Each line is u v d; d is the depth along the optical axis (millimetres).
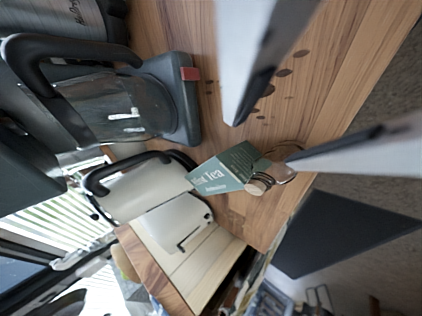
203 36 148
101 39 204
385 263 1073
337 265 1437
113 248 516
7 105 171
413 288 1047
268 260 433
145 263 417
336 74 103
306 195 1167
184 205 410
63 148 228
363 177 829
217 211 432
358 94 102
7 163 99
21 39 85
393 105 601
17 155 103
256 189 98
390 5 75
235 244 450
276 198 225
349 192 932
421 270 933
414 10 72
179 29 160
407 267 982
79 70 202
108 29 195
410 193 736
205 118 220
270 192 225
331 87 109
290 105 134
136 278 470
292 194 198
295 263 1967
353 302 1640
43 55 95
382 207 859
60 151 227
